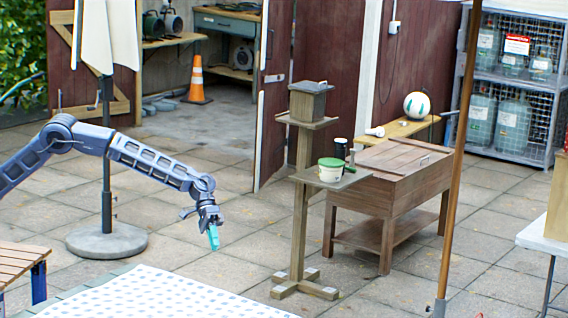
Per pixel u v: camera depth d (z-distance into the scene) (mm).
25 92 9387
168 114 9063
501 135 8513
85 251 5738
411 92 7984
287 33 7292
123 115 8374
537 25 8837
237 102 9740
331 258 6091
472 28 4195
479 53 8476
